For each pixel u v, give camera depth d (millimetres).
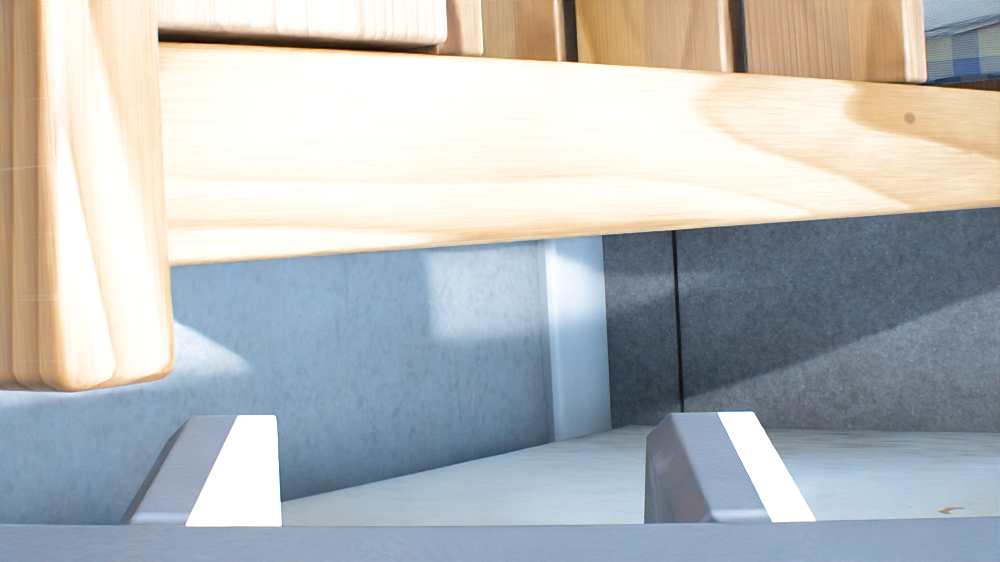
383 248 414
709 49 687
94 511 932
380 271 1115
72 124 319
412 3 419
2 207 325
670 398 1260
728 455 145
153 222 334
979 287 1125
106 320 325
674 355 1256
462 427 1175
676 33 695
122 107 329
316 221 395
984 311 1124
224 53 374
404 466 1129
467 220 437
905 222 1151
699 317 1243
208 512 131
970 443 1082
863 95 606
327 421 1075
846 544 93
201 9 366
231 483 138
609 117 485
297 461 1054
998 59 936
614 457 1117
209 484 138
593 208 478
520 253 1227
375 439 1108
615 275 1280
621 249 1276
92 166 323
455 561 92
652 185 501
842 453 1075
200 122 368
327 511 964
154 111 335
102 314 324
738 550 93
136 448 956
